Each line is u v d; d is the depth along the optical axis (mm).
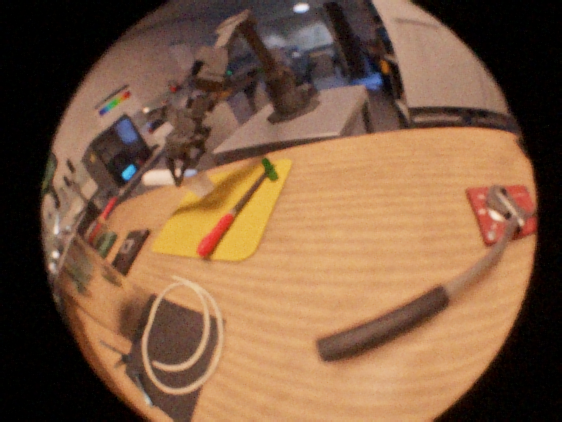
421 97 1130
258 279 287
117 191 1004
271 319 238
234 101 2375
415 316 123
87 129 1175
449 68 847
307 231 315
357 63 3475
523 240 137
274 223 353
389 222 270
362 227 282
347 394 147
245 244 339
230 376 197
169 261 393
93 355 232
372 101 2882
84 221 352
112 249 589
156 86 1957
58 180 896
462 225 215
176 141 296
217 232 356
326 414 137
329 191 357
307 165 438
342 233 289
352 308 213
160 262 404
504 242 123
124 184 1239
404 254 230
